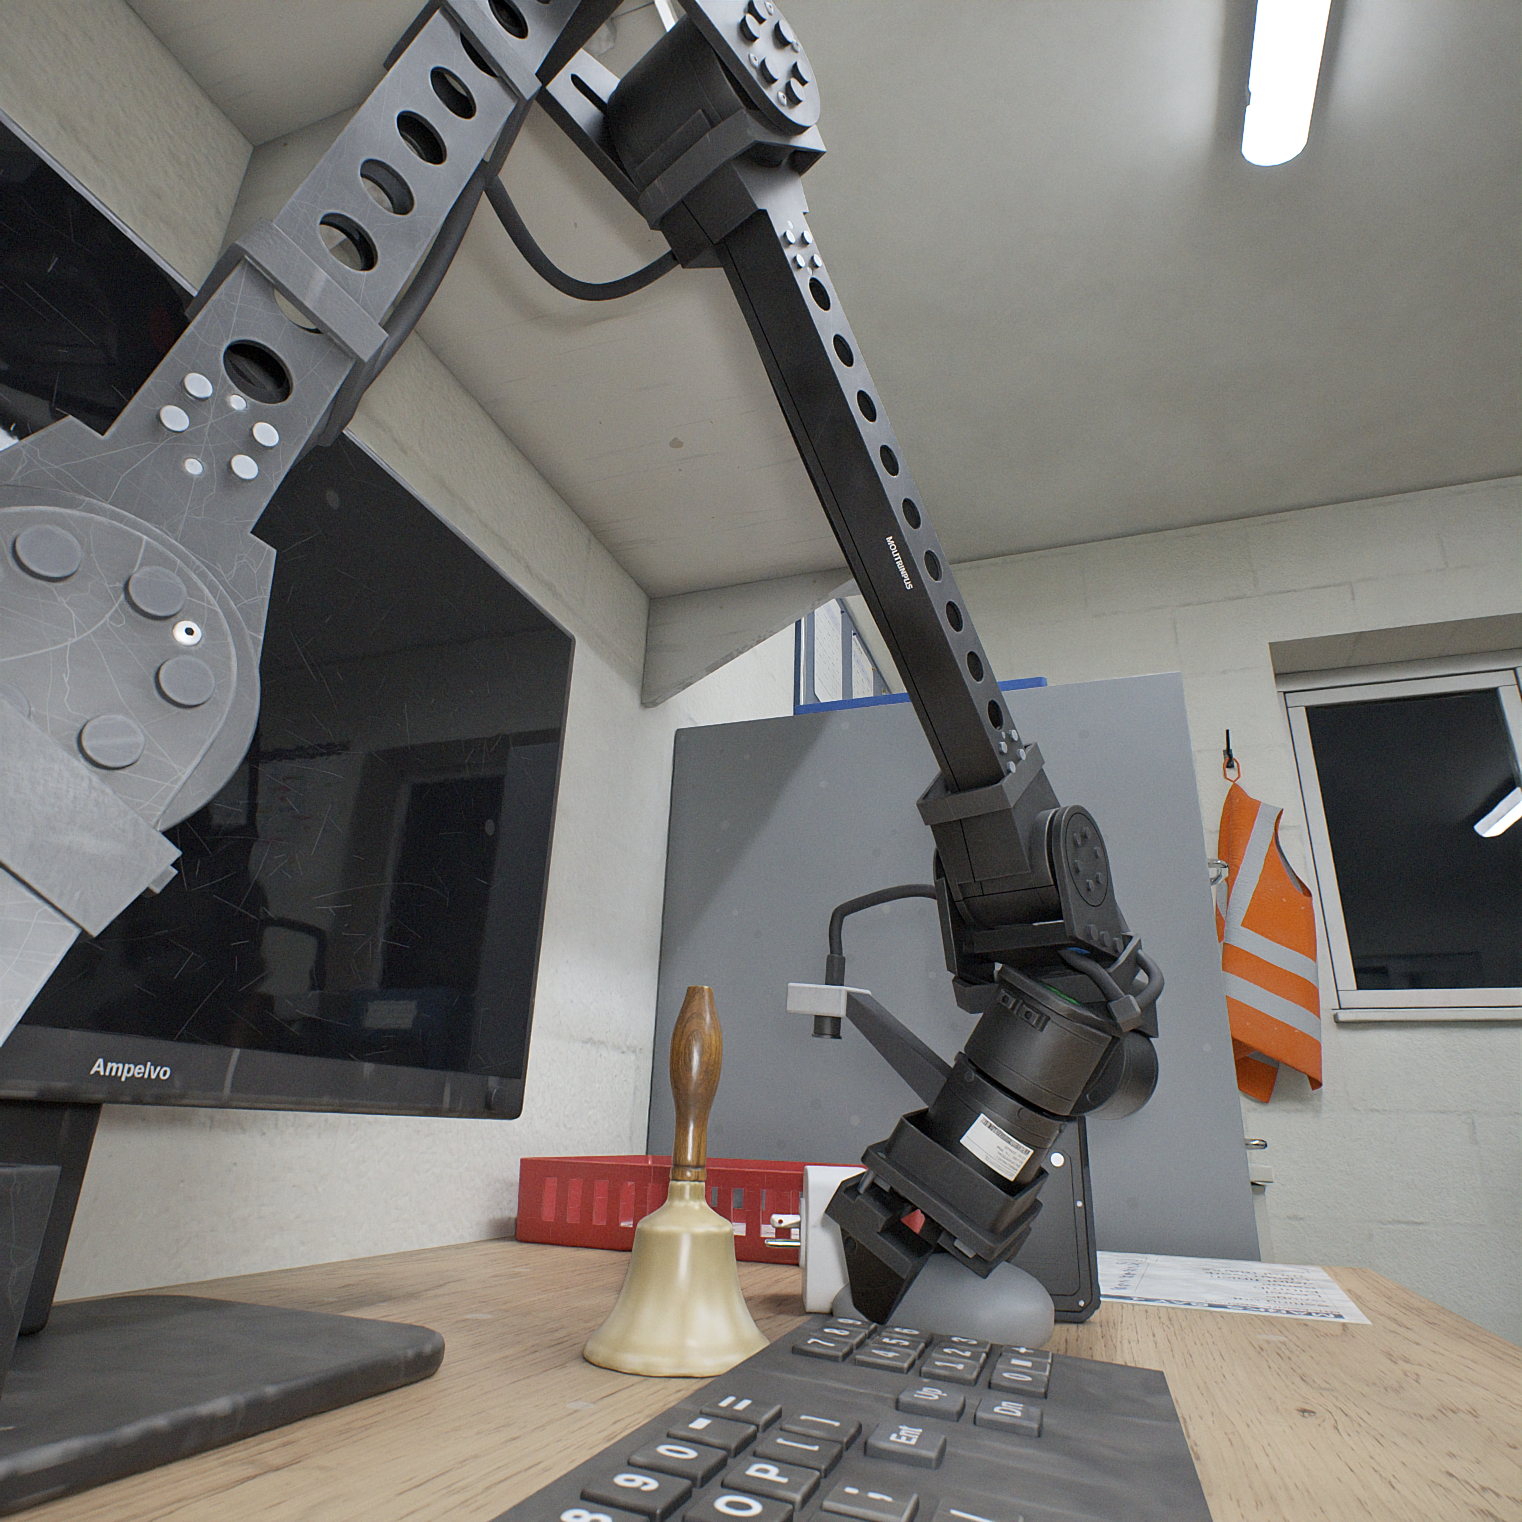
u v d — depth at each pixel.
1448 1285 1.984
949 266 1.963
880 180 1.790
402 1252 0.701
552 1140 0.911
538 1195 0.792
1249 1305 0.589
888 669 2.711
